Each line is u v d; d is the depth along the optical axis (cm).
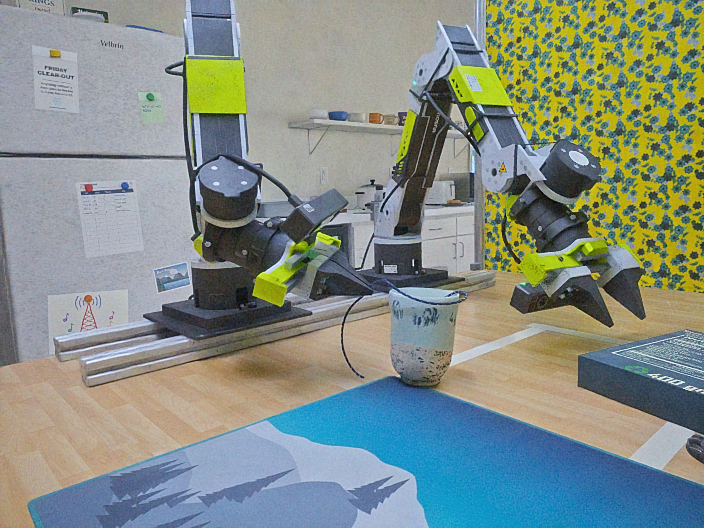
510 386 57.3
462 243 380.6
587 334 75.8
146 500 37.5
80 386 61.2
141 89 204.5
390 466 41.1
